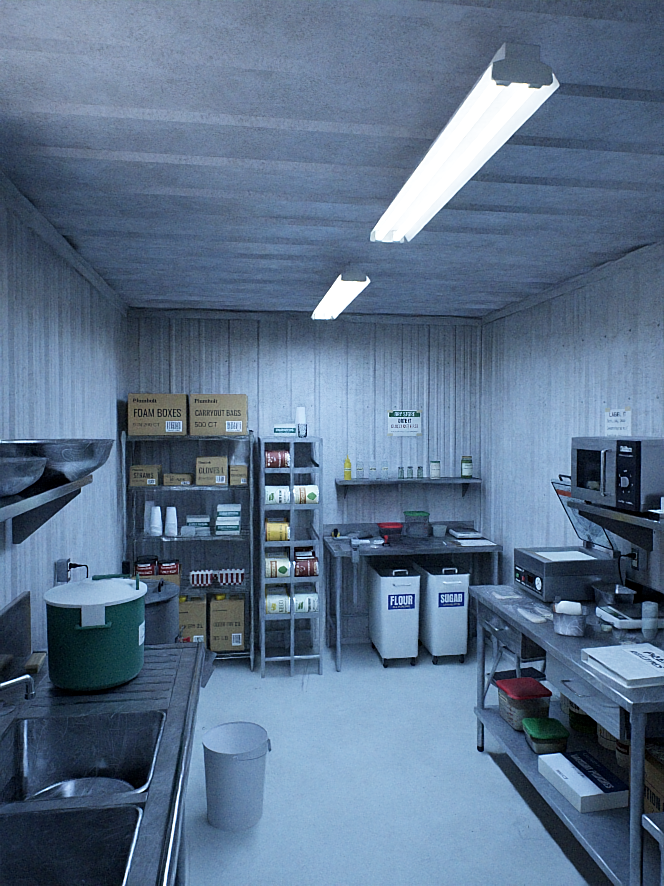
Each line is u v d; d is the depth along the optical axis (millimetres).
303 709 4018
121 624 2159
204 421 4567
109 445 2180
